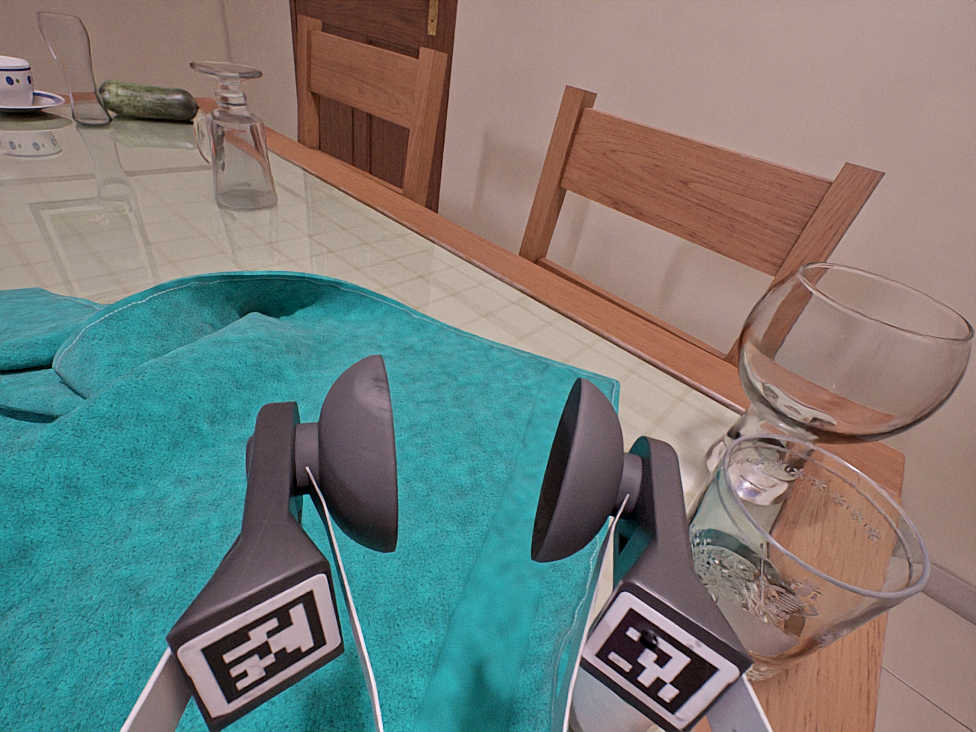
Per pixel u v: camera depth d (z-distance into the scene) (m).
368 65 0.876
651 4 1.112
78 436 0.243
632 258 1.383
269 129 0.885
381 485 0.076
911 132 0.901
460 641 0.216
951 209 0.903
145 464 0.256
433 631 0.218
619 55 1.202
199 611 0.055
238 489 0.261
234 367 0.307
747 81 1.043
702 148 0.561
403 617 0.221
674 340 0.486
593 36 1.227
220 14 2.383
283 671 0.067
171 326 0.313
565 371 0.403
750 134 1.076
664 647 0.069
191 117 0.835
